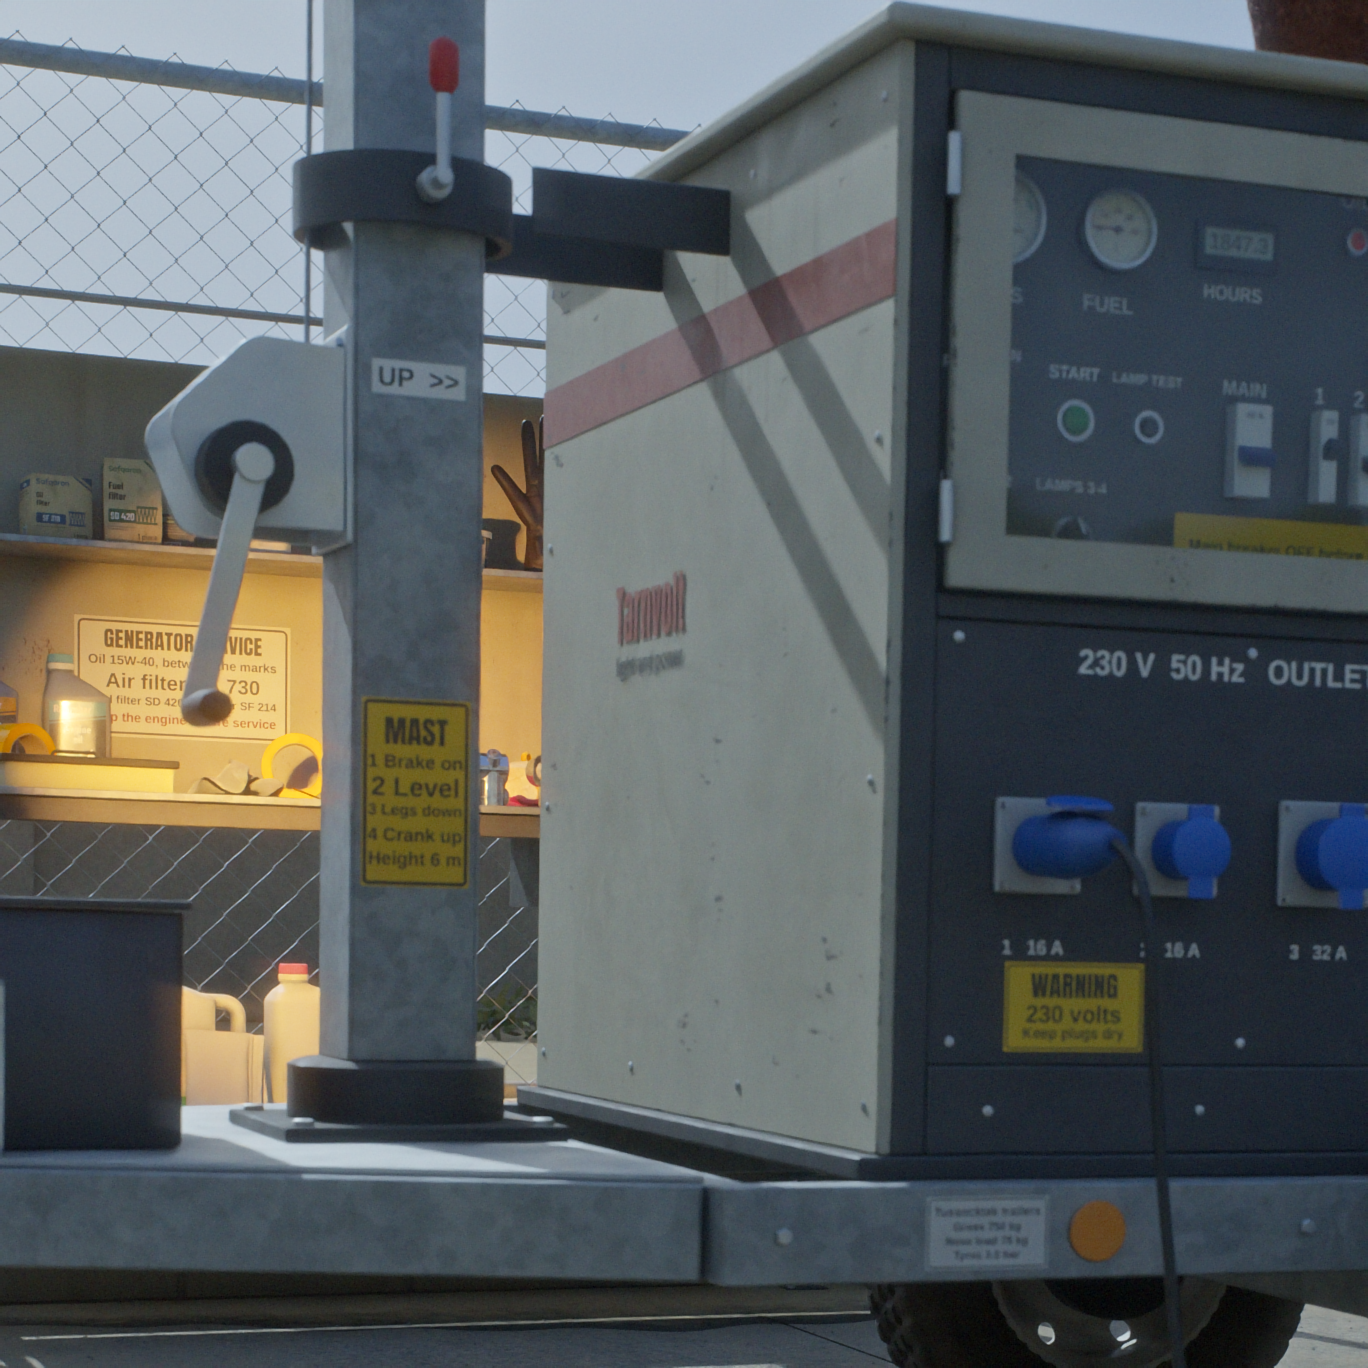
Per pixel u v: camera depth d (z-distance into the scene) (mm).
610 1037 3299
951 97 2763
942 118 2596
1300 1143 2787
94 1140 2682
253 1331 5197
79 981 2669
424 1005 2926
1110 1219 2660
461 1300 5640
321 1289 5655
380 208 2836
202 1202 2561
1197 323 2783
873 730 2635
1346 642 2778
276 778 5532
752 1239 2542
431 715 2911
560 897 3462
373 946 2904
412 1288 5719
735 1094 2948
